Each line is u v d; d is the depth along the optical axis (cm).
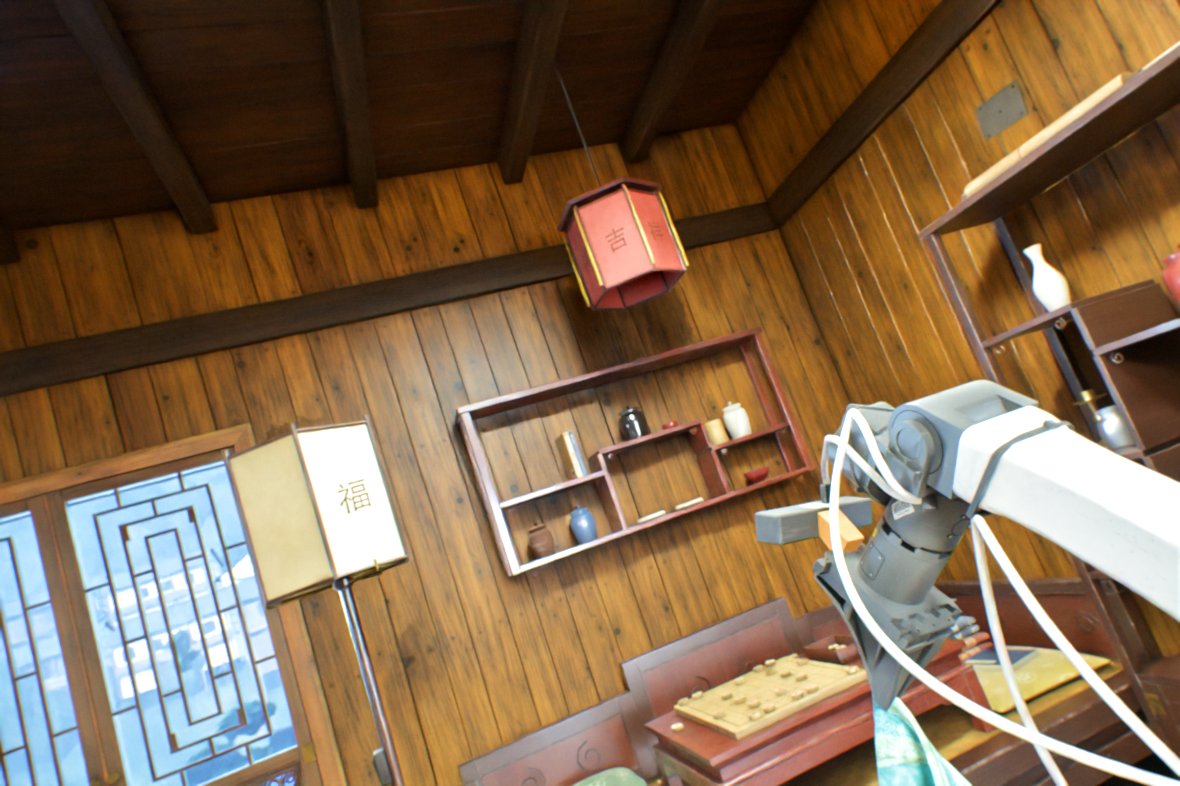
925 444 50.6
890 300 291.2
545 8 222.8
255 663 246.6
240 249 280.3
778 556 305.3
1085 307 187.5
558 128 308.5
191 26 204.5
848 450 58.4
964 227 227.4
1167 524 38.9
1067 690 219.7
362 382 279.3
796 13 289.2
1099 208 208.1
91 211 265.2
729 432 305.4
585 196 240.8
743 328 328.1
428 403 283.6
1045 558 258.1
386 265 293.1
